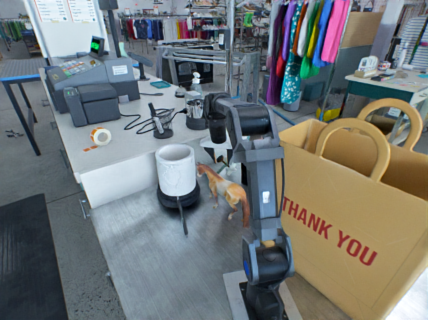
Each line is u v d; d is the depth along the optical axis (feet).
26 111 12.437
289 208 1.721
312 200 1.533
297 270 1.880
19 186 6.914
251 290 1.565
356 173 1.246
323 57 7.857
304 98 13.636
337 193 1.374
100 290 4.269
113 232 2.271
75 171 2.366
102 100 3.285
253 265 1.381
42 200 6.357
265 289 1.481
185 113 3.472
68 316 3.904
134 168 2.643
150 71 21.288
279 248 1.487
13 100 7.355
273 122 1.445
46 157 8.332
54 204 6.236
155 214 2.473
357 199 1.291
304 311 1.654
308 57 8.325
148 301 1.720
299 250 1.788
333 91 10.567
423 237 1.101
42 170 7.626
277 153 1.354
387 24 9.232
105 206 2.583
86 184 2.400
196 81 3.932
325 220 1.506
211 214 2.467
